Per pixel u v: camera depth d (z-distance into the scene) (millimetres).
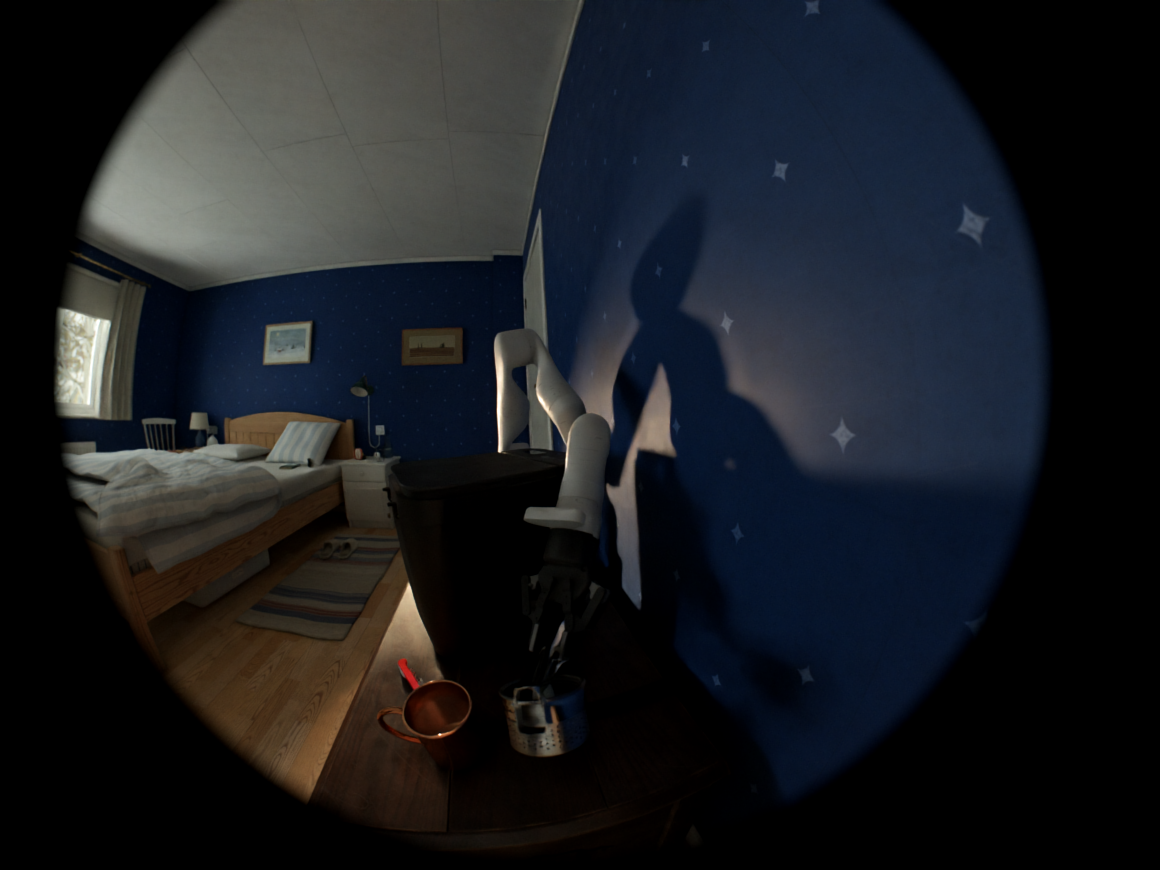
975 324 73
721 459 331
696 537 366
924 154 79
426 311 2575
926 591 79
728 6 176
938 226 86
